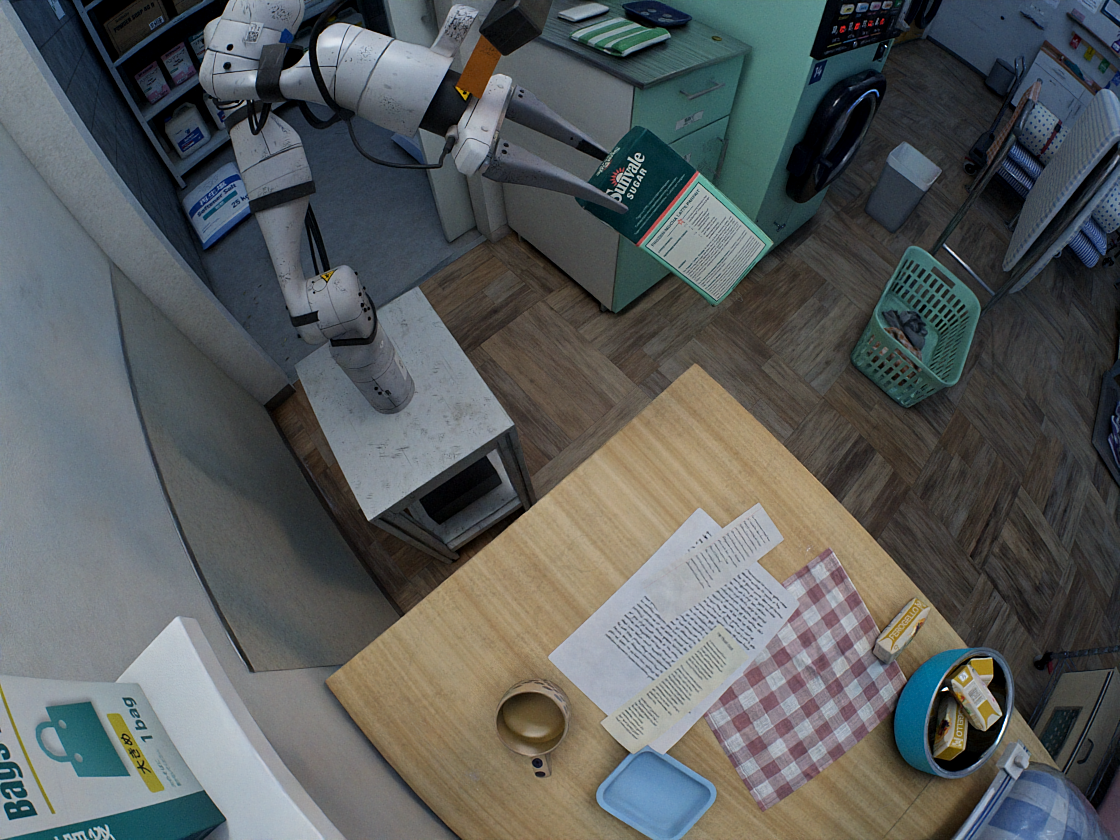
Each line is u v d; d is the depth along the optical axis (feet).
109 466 1.442
